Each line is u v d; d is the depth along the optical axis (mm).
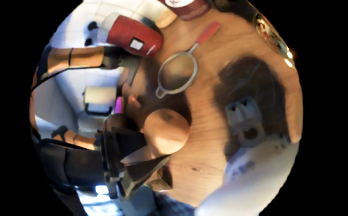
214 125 106
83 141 274
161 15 176
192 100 133
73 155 56
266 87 53
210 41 103
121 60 248
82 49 124
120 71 475
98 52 159
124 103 358
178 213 1034
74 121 818
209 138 109
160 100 190
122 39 141
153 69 218
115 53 198
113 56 201
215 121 105
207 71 113
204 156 112
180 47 151
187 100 140
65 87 362
